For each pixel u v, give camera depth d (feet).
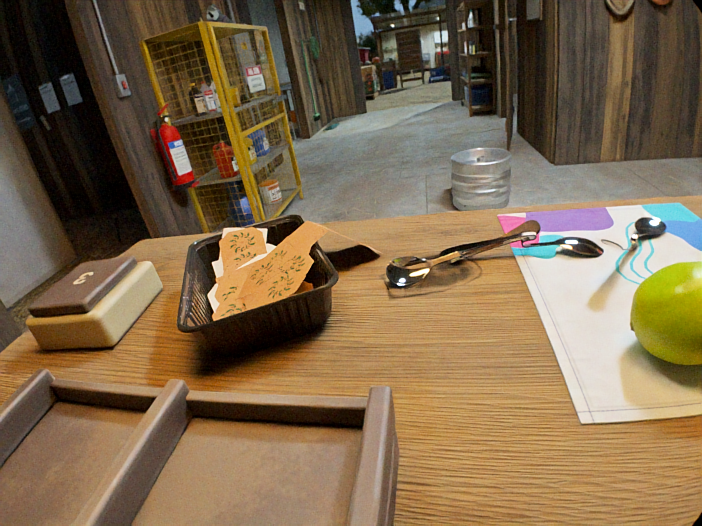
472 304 1.054
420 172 11.762
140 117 6.919
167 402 0.666
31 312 1.129
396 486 0.619
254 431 0.681
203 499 0.573
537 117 11.409
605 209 1.402
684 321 0.635
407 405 0.794
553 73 9.454
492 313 1.005
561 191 8.695
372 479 0.480
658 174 8.688
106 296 1.184
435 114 20.764
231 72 10.452
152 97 7.252
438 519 0.579
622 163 9.716
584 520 0.524
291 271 1.140
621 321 0.875
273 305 0.934
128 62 6.582
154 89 7.265
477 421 0.728
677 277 0.674
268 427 0.685
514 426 0.702
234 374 0.968
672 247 1.099
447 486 0.625
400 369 0.887
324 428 0.663
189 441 0.681
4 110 8.155
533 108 11.732
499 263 1.213
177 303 1.343
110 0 6.050
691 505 0.477
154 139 7.263
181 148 7.307
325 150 17.119
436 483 0.634
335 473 0.584
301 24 20.108
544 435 0.671
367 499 0.457
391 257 1.371
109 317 1.140
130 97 6.654
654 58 8.404
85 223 13.792
